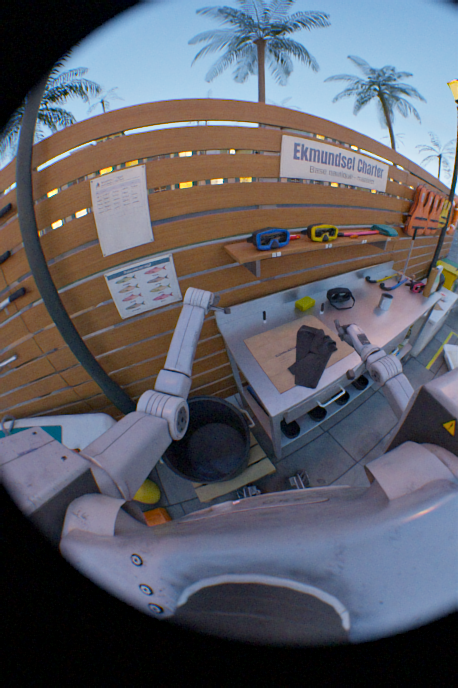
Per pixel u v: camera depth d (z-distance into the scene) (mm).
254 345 922
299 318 1122
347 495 142
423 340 1895
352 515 70
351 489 181
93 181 357
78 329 544
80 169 292
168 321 860
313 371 813
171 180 567
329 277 1376
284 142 719
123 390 756
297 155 791
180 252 747
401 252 1912
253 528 63
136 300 704
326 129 782
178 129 458
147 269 681
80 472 53
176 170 556
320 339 955
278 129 684
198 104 429
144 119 349
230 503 154
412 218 1540
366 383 1471
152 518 506
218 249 850
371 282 1543
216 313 977
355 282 1542
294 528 61
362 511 74
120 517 50
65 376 530
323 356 882
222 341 1134
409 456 116
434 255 2491
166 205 610
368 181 1131
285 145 730
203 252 814
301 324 1072
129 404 765
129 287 658
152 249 662
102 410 757
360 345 561
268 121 625
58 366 488
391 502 77
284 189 875
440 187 1823
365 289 1458
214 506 141
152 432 220
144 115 338
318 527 60
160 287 755
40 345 386
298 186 906
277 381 765
